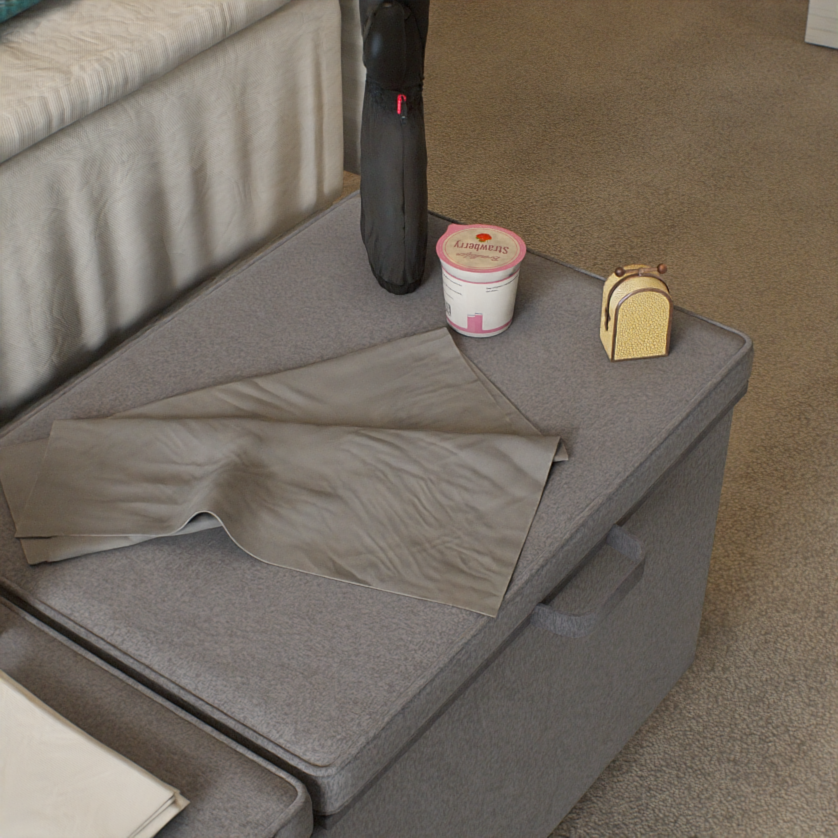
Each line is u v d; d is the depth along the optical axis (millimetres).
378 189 1292
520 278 1371
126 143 1370
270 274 1378
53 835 906
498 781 1232
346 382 1257
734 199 2350
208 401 1228
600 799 1515
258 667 1033
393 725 1009
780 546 1783
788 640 1672
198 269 1522
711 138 2490
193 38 1364
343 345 1300
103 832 909
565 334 1308
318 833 1009
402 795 1093
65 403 1241
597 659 1310
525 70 2664
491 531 1127
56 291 1373
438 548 1114
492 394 1248
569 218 2306
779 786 1523
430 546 1116
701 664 1648
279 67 1504
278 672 1029
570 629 1125
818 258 2231
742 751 1558
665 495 1295
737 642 1671
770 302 2147
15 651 1041
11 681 997
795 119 2543
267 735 992
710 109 2564
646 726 1585
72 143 1322
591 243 2256
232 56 1444
